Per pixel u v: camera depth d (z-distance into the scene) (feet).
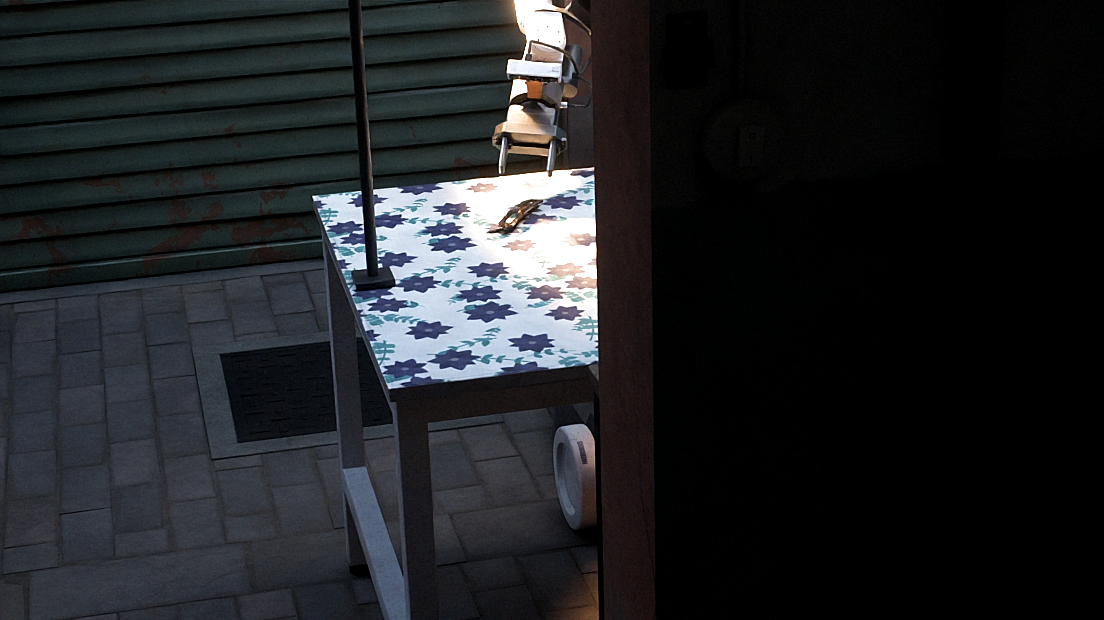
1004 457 6.214
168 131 16.348
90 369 14.926
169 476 13.213
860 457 6.086
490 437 13.633
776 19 5.496
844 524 6.161
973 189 5.692
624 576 6.476
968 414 5.945
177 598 11.705
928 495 6.197
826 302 5.859
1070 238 5.980
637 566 6.280
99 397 14.436
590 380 7.775
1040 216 5.927
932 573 6.310
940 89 5.695
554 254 10.157
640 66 5.549
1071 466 6.288
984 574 6.360
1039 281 6.009
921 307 5.943
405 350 9.042
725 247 5.714
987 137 5.619
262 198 16.752
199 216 16.667
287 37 16.306
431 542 9.016
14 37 15.826
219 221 16.764
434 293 9.694
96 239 16.565
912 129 5.720
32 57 15.858
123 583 11.884
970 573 6.153
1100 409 6.234
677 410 5.872
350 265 10.091
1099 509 6.376
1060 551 6.399
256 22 16.225
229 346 15.253
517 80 11.088
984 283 5.789
